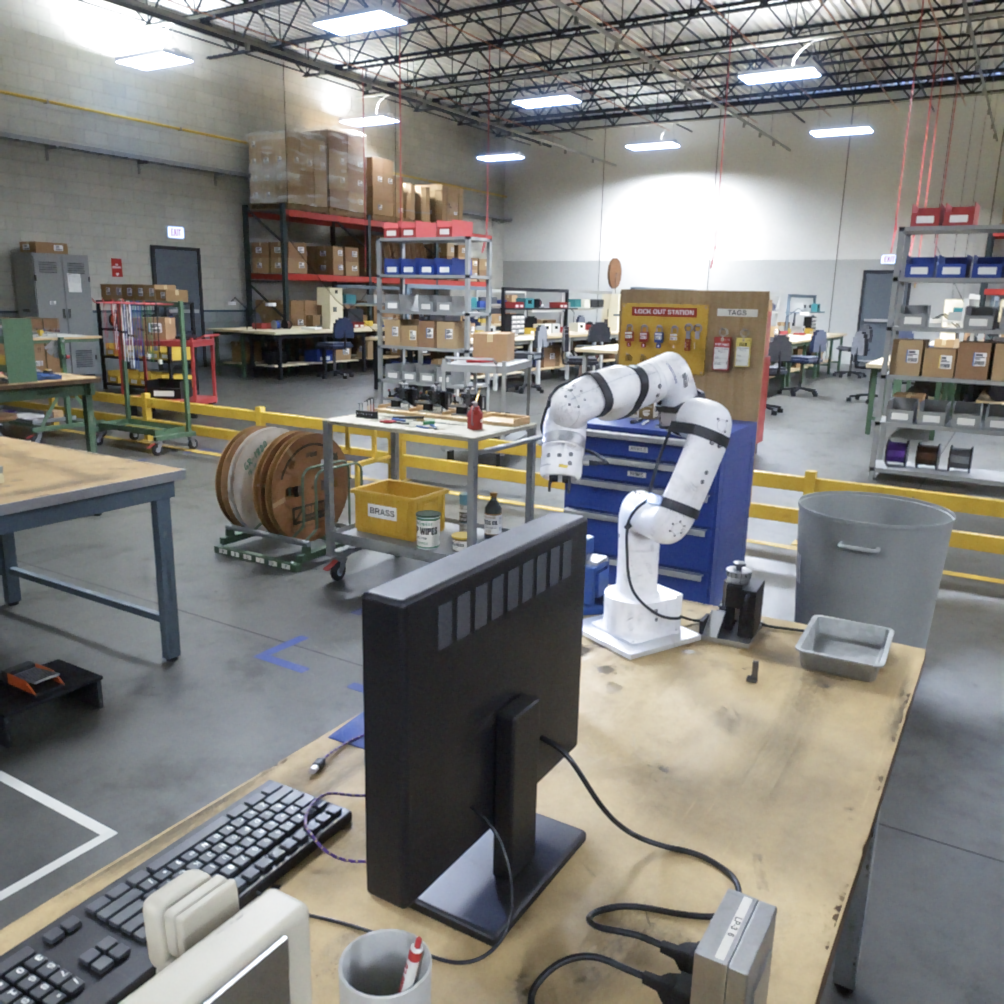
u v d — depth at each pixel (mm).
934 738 2881
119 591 4119
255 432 4697
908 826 2393
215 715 2938
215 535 5091
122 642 3527
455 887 957
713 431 1521
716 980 742
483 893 948
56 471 3144
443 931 912
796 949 897
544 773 1062
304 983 516
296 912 505
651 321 3787
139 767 2610
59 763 2623
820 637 1722
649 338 3806
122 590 4134
